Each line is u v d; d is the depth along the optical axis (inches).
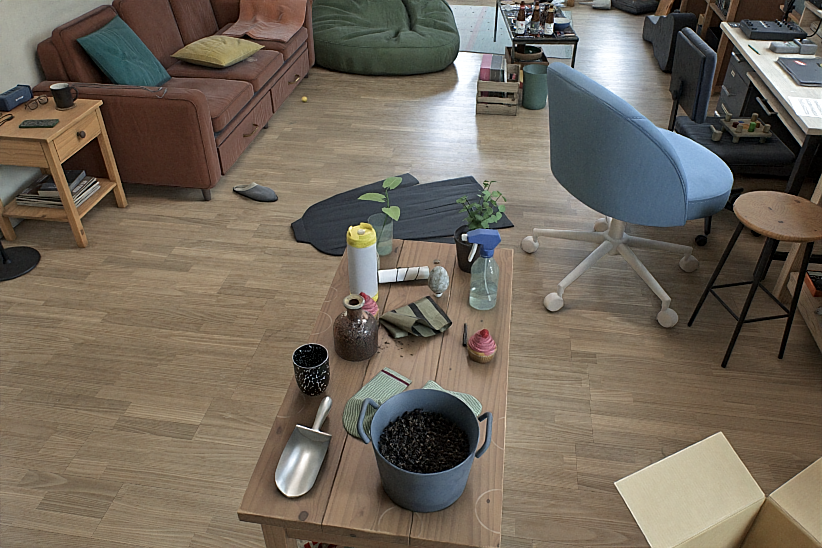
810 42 126.28
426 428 46.75
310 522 44.42
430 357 57.40
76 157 135.26
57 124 115.50
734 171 145.24
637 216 94.61
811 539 64.54
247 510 45.15
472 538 43.43
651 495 66.28
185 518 78.00
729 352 96.83
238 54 154.98
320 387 52.43
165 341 103.29
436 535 43.60
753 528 71.11
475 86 193.44
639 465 84.09
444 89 191.50
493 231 58.88
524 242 122.37
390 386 54.39
